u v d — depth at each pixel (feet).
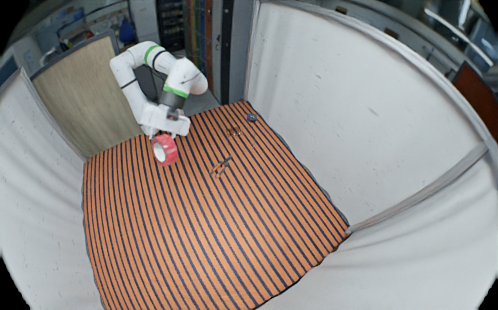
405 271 0.650
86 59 2.220
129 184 2.631
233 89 6.006
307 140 3.008
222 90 6.619
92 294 1.090
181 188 2.787
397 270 0.736
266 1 2.261
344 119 2.162
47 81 1.615
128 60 1.887
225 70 5.598
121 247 1.919
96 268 1.519
